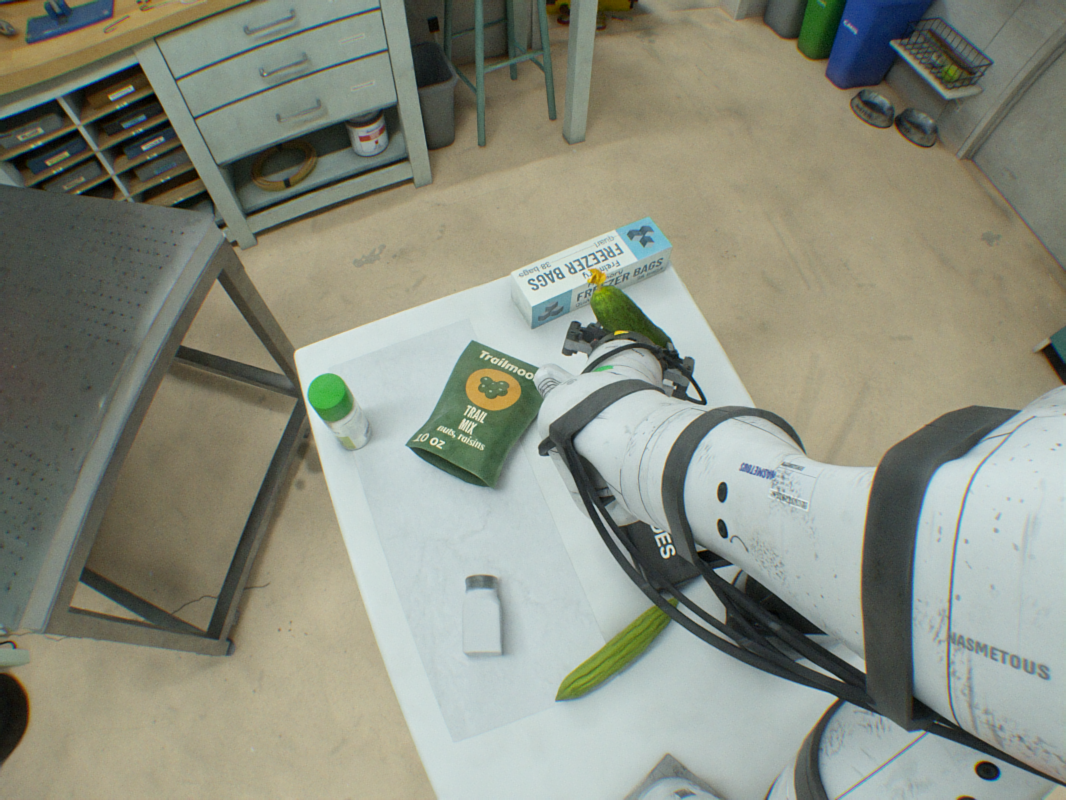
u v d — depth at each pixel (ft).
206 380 5.614
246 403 5.512
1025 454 0.364
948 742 0.616
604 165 6.656
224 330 5.837
